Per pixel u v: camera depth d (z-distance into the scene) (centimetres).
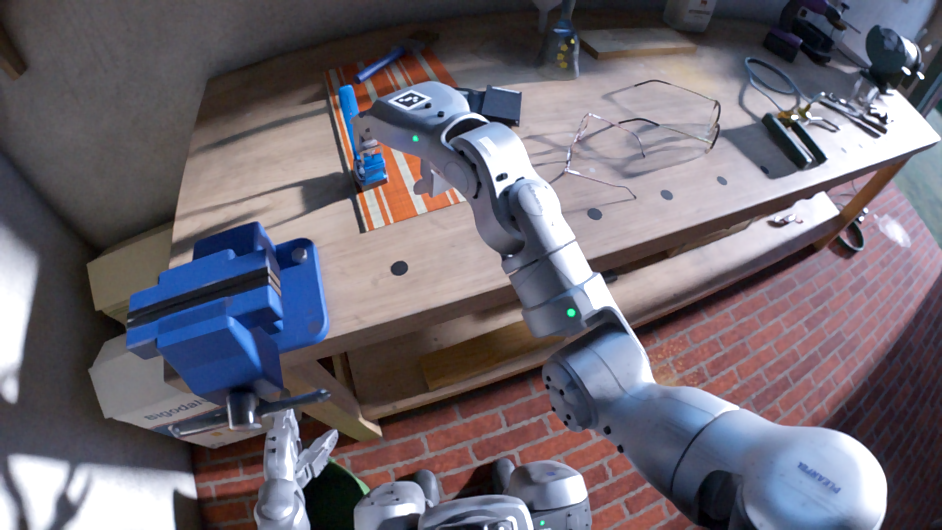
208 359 26.0
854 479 9.2
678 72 66.9
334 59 65.6
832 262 150.4
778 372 122.5
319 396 29.7
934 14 96.2
